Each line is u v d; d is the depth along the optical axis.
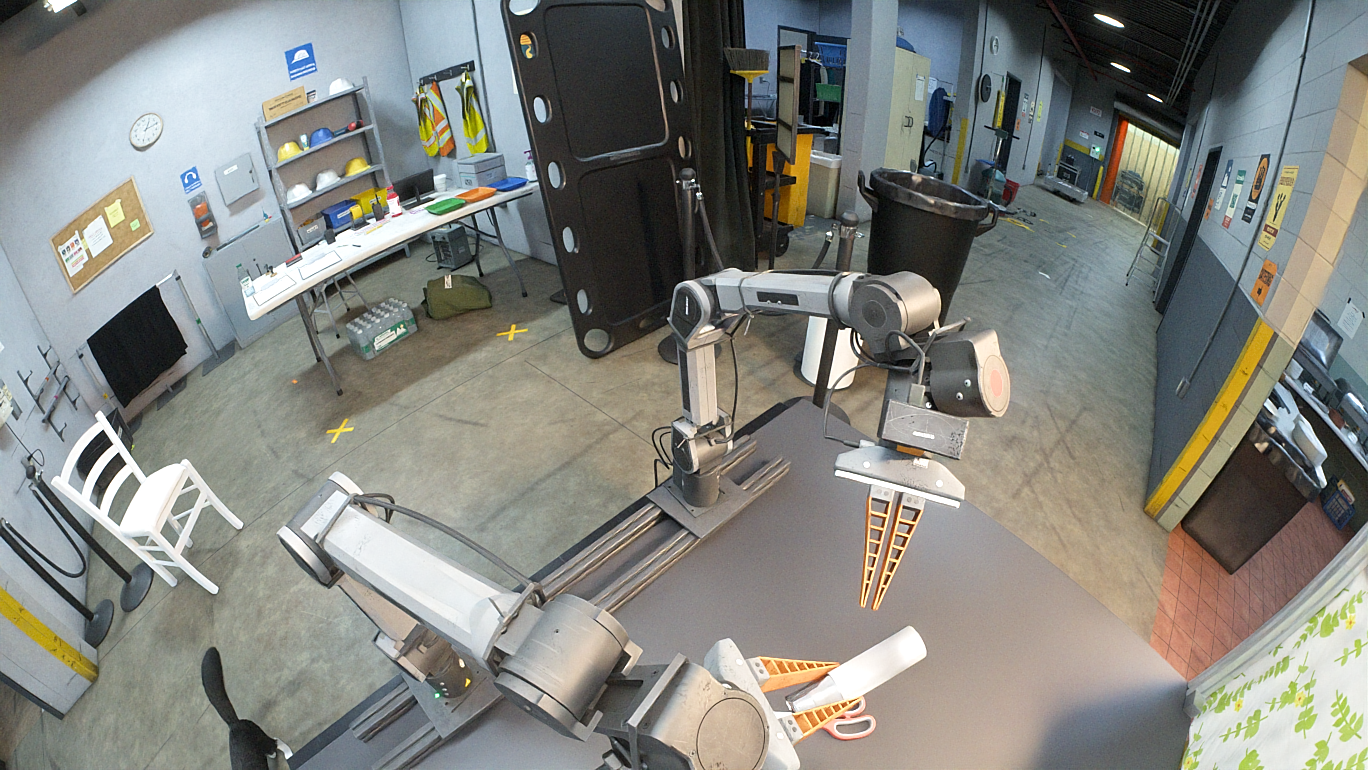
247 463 2.241
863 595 0.441
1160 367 2.549
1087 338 2.820
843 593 0.858
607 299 2.363
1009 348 2.621
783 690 0.759
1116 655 0.724
